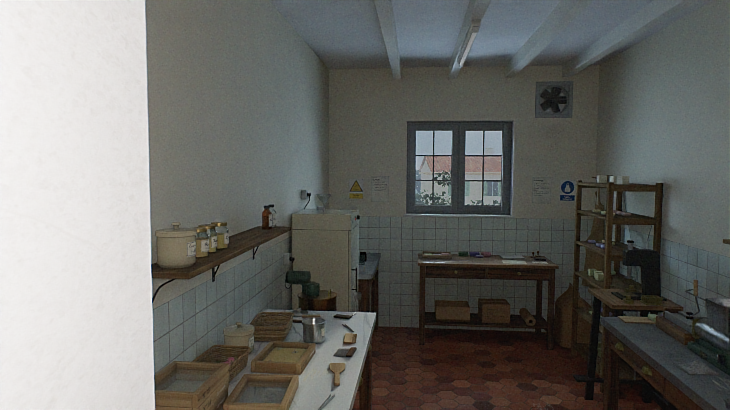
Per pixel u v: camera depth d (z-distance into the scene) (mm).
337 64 5731
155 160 2030
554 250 5871
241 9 2999
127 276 390
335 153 6037
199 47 2428
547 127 5789
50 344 308
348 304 4201
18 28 281
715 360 2644
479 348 5385
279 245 3894
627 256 3852
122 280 383
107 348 365
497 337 5739
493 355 5182
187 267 1938
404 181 5982
